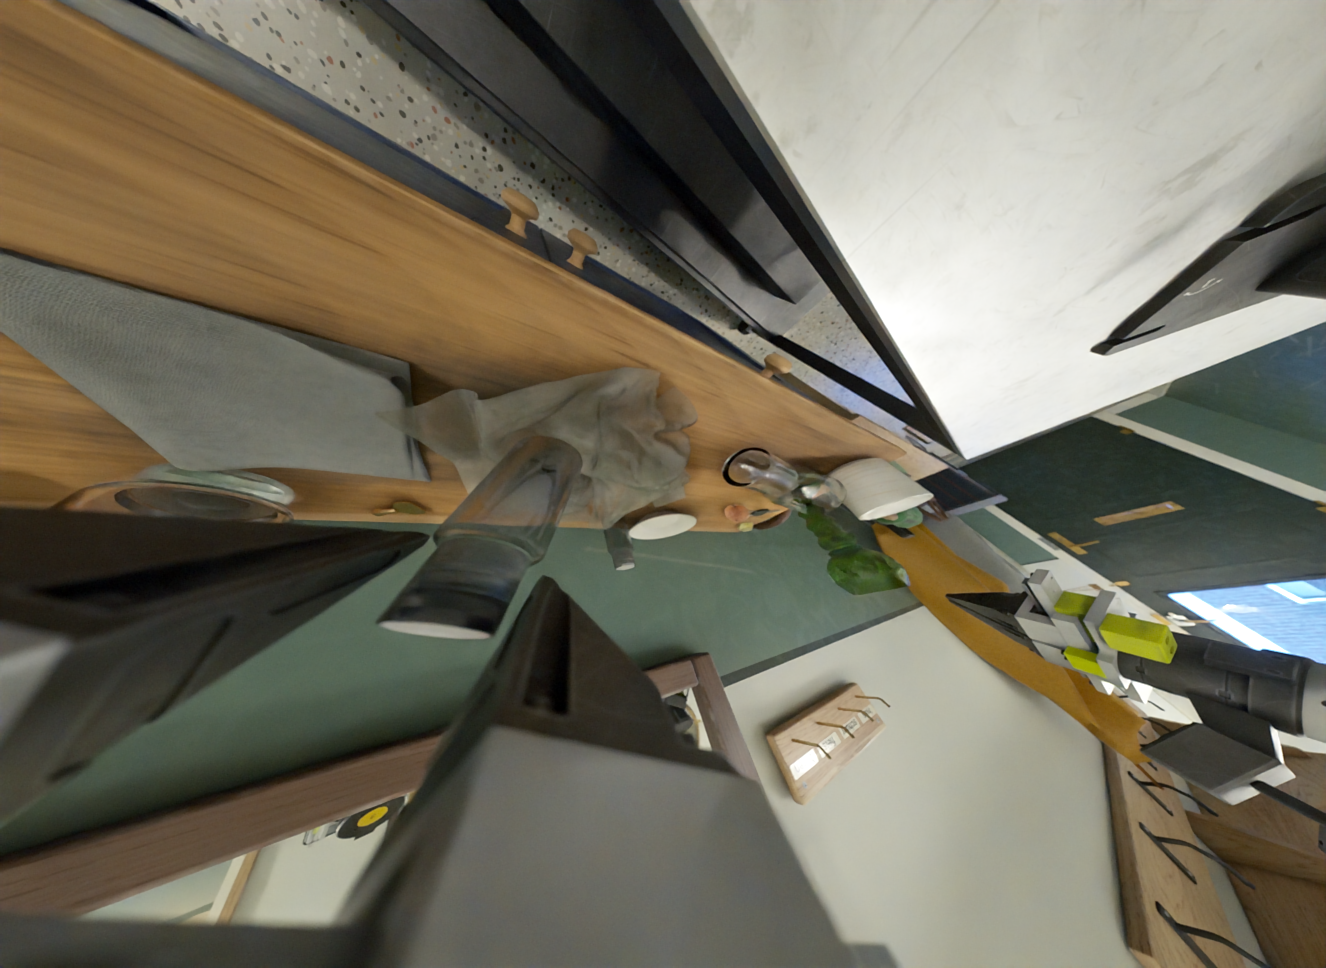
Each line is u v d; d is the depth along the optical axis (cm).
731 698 34.2
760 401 22.5
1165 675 18.2
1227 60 10.1
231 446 16.5
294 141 8.3
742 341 93.8
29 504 18.7
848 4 7.8
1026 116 10.5
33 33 6.4
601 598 35.9
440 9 29.9
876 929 24.8
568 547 39.3
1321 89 11.3
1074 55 9.3
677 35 8.4
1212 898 43.8
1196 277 18.1
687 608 41.0
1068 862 39.0
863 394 54.7
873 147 10.5
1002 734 53.1
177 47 21.1
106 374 12.0
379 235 10.3
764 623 45.9
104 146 7.8
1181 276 18.5
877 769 36.1
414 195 9.7
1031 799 44.4
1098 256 16.2
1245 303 20.9
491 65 33.2
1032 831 40.0
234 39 37.5
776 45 8.2
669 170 38.9
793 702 37.6
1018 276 16.4
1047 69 9.5
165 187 8.6
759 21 7.8
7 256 8.8
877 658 52.7
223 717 17.9
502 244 11.2
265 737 18.1
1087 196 13.2
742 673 37.3
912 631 66.0
